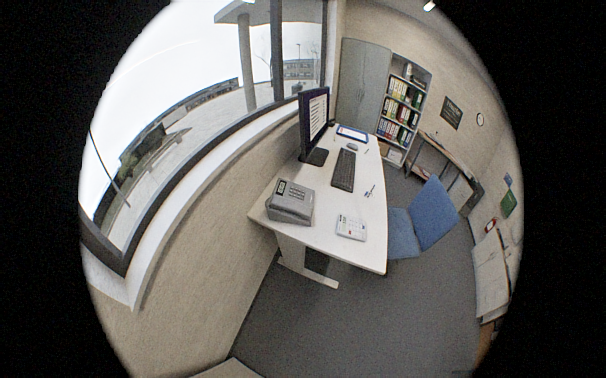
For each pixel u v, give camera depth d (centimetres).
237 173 46.1
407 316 78.1
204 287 39.3
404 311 82.1
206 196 34.6
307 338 80.2
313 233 54.3
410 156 205.1
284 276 111.2
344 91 161.6
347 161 81.4
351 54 109.6
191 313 31.2
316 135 68.6
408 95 121.5
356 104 168.9
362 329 80.8
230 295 59.3
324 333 82.3
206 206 35.6
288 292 103.1
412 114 137.4
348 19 72.7
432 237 60.9
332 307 95.0
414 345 56.5
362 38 94.4
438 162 166.0
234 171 44.2
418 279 97.8
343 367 62.1
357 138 104.2
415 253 72.4
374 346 69.2
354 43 93.0
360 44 90.4
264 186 68.7
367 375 52.7
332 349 73.4
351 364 62.8
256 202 63.6
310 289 104.7
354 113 181.8
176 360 15.5
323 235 53.8
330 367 63.5
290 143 81.8
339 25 69.8
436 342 45.1
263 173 63.9
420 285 93.3
